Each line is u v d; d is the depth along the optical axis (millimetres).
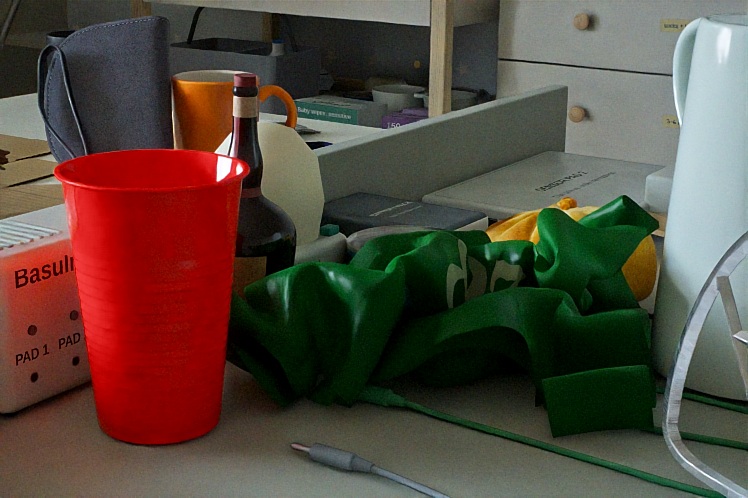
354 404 732
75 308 726
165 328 651
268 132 873
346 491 630
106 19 3999
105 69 1211
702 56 729
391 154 1113
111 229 634
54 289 711
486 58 3345
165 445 676
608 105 2753
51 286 708
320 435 691
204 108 1199
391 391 729
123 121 1192
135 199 626
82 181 688
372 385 733
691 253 741
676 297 754
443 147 1185
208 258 651
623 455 674
